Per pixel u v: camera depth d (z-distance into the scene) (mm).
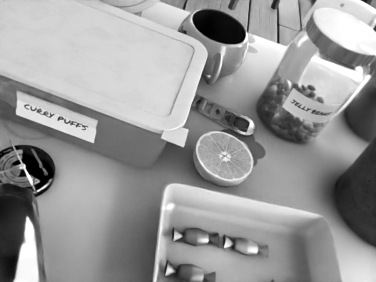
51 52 410
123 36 462
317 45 471
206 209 435
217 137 478
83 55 421
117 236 396
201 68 462
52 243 373
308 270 429
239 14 2382
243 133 540
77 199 410
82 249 377
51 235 377
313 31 473
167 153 484
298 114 524
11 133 439
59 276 356
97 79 403
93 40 441
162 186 451
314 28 471
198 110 545
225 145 474
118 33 463
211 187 470
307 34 484
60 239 377
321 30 464
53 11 454
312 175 532
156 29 487
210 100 571
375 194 447
